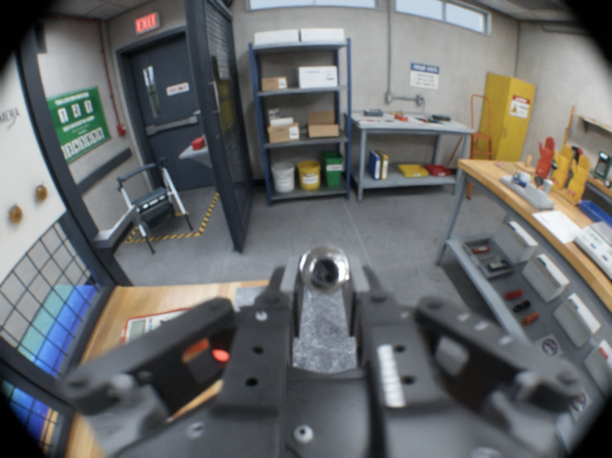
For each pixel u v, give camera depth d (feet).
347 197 8.940
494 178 3.632
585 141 4.883
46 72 3.228
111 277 1.732
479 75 7.741
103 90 5.994
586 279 1.678
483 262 4.650
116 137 7.221
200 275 6.162
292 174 8.667
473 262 4.702
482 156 9.528
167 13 5.535
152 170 9.469
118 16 5.016
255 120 8.655
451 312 0.210
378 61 7.573
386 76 7.944
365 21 6.593
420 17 6.392
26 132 0.773
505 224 4.910
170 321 0.203
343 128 9.178
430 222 7.570
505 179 3.384
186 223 8.324
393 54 7.395
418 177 8.959
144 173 9.254
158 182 10.021
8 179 0.682
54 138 1.048
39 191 0.924
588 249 1.780
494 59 7.189
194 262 6.593
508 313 3.498
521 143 8.205
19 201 0.781
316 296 1.683
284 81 6.761
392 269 6.006
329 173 8.623
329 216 8.141
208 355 0.242
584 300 3.965
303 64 7.531
